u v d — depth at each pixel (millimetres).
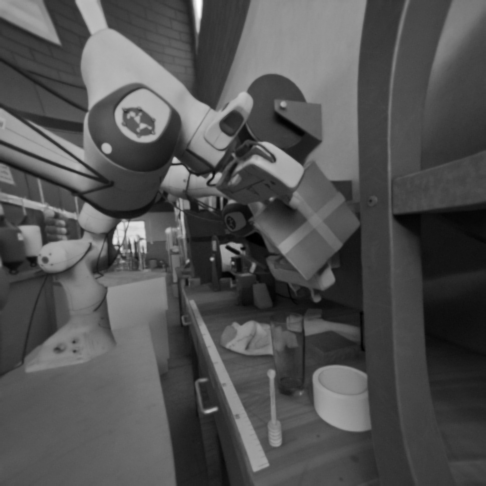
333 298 1105
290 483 325
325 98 1044
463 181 164
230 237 2092
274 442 371
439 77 662
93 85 290
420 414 230
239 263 1251
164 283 2336
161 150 286
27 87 3266
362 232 243
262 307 1054
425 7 207
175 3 3717
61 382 702
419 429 230
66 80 3364
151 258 12110
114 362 780
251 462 351
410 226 219
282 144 1069
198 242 2014
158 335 2285
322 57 1049
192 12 3592
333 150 1023
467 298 623
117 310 2001
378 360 239
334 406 399
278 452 363
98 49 293
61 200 2894
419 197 188
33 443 524
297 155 1287
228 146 352
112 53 296
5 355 1889
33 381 734
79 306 824
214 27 2603
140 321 2151
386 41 211
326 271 509
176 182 665
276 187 350
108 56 295
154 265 11898
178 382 2161
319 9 1070
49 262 741
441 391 485
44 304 2332
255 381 536
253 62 1729
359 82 233
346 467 342
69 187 352
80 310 826
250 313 1002
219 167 363
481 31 619
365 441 377
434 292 687
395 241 215
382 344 232
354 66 894
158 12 3655
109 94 278
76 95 3382
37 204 2362
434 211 198
